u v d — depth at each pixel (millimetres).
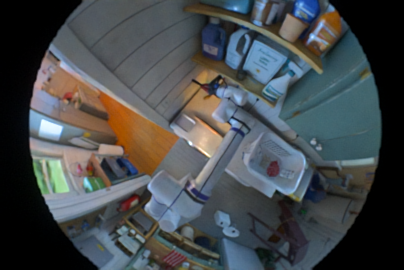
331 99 205
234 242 1336
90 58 179
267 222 1449
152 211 592
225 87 602
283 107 519
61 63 720
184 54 596
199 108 1069
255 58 450
